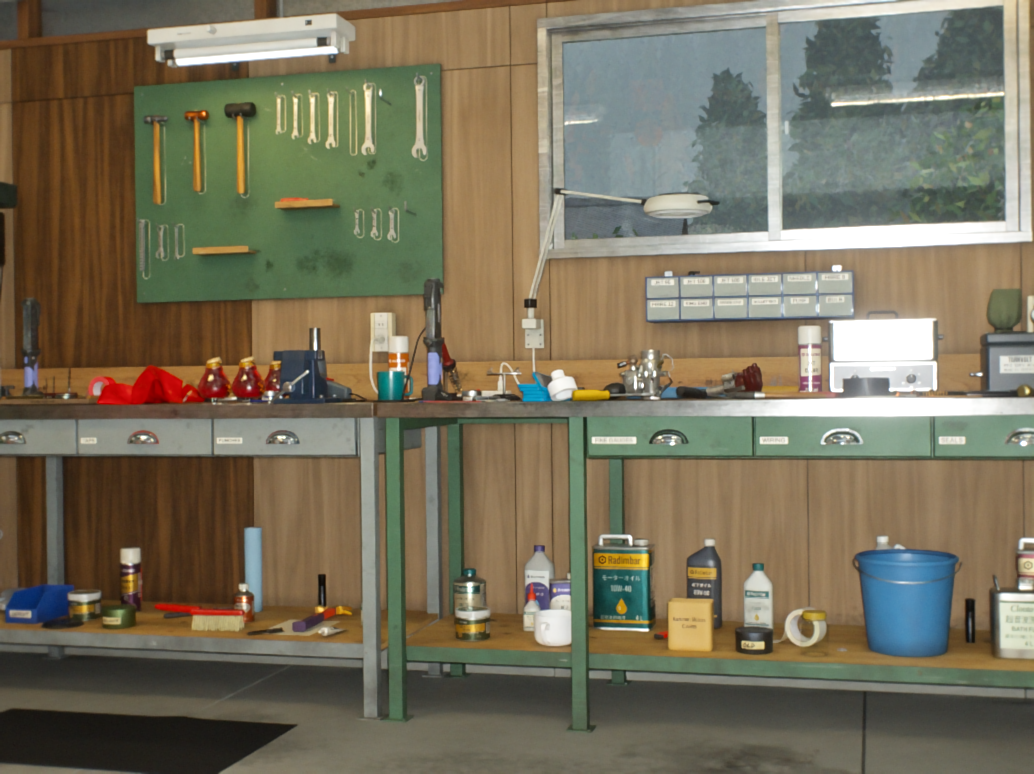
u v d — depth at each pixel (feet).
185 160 14.939
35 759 11.053
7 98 15.568
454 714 12.426
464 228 14.166
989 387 11.767
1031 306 12.592
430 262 14.213
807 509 13.277
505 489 14.068
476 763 10.822
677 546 13.607
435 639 12.629
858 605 13.156
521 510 14.024
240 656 14.851
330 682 13.819
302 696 13.215
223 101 14.817
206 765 10.819
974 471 12.873
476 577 13.261
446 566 14.238
